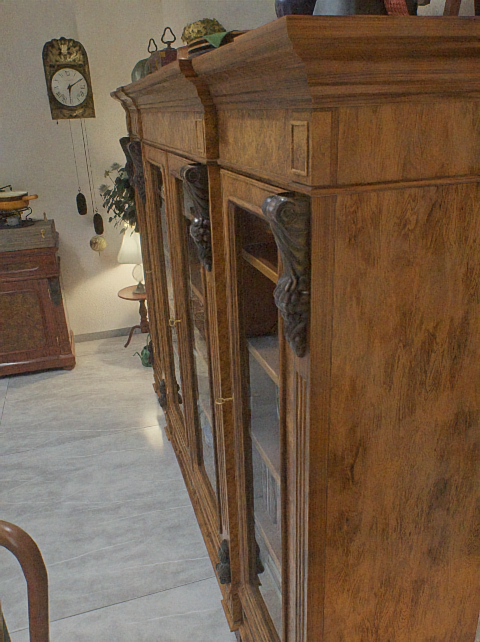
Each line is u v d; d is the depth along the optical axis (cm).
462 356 95.6
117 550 231.6
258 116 96.1
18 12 353.0
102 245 406.1
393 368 91.9
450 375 96.4
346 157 75.9
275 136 89.8
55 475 281.4
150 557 227.3
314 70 68.2
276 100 85.9
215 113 121.0
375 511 102.9
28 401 355.4
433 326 91.3
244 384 139.8
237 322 132.0
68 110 367.2
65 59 355.7
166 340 256.6
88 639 193.0
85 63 359.8
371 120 75.0
